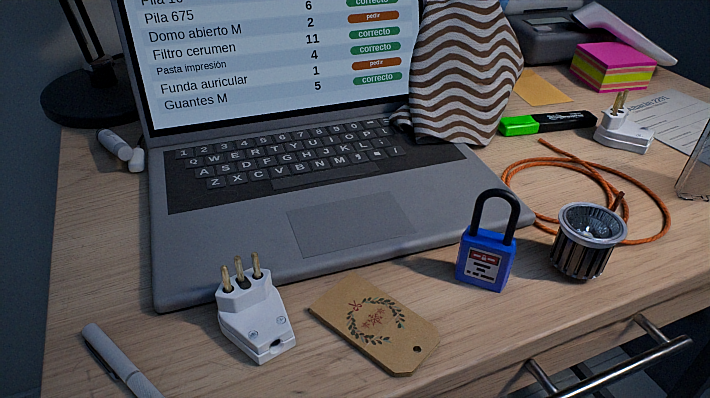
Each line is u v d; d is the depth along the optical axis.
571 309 0.375
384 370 0.330
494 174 0.489
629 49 0.701
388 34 0.556
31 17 0.633
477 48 0.546
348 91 0.562
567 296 0.385
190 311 0.366
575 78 0.715
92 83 0.602
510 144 0.565
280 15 0.512
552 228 0.450
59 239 0.425
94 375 0.323
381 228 0.420
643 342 1.237
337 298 0.371
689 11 1.292
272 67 0.526
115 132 0.569
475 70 0.549
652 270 0.410
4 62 0.649
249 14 0.502
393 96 0.582
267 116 0.541
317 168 0.488
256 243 0.403
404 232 0.417
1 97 0.672
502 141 0.570
